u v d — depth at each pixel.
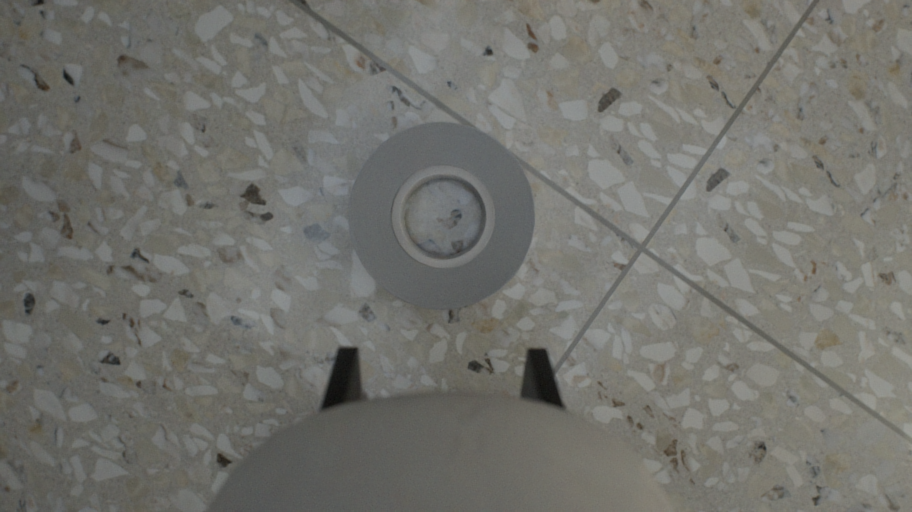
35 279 0.190
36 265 0.190
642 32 0.194
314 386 0.198
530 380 0.097
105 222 0.190
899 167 0.202
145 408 0.196
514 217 0.178
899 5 0.198
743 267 0.203
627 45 0.194
